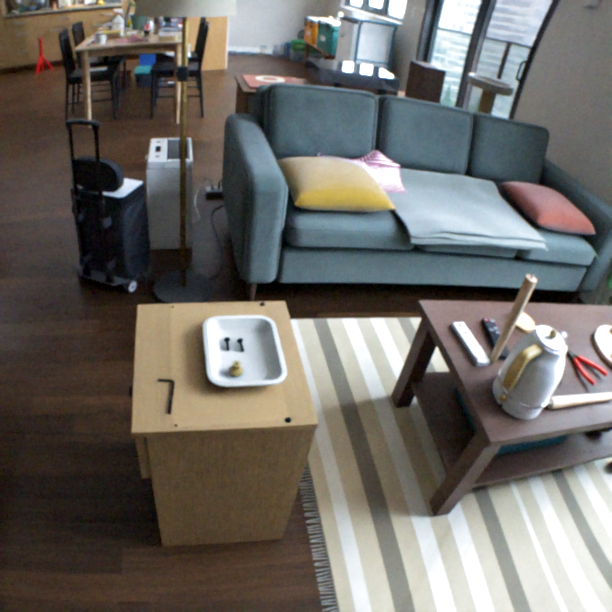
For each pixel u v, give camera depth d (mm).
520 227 1903
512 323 1172
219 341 1125
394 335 2004
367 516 1412
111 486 1460
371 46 4154
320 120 2067
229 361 1082
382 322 2060
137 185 1904
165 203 2210
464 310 1453
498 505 1426
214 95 4557
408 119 2077
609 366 1305
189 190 2175
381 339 1982
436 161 2203
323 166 1877
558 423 1129
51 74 5663
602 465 1526
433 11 3619
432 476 1515
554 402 1144
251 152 1836
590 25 2095
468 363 1281
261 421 973
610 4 2009
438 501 1382
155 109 4139
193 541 1322
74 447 1553
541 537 1326
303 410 997
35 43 5745
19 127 3889
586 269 2055
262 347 1118
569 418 1142
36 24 5543
